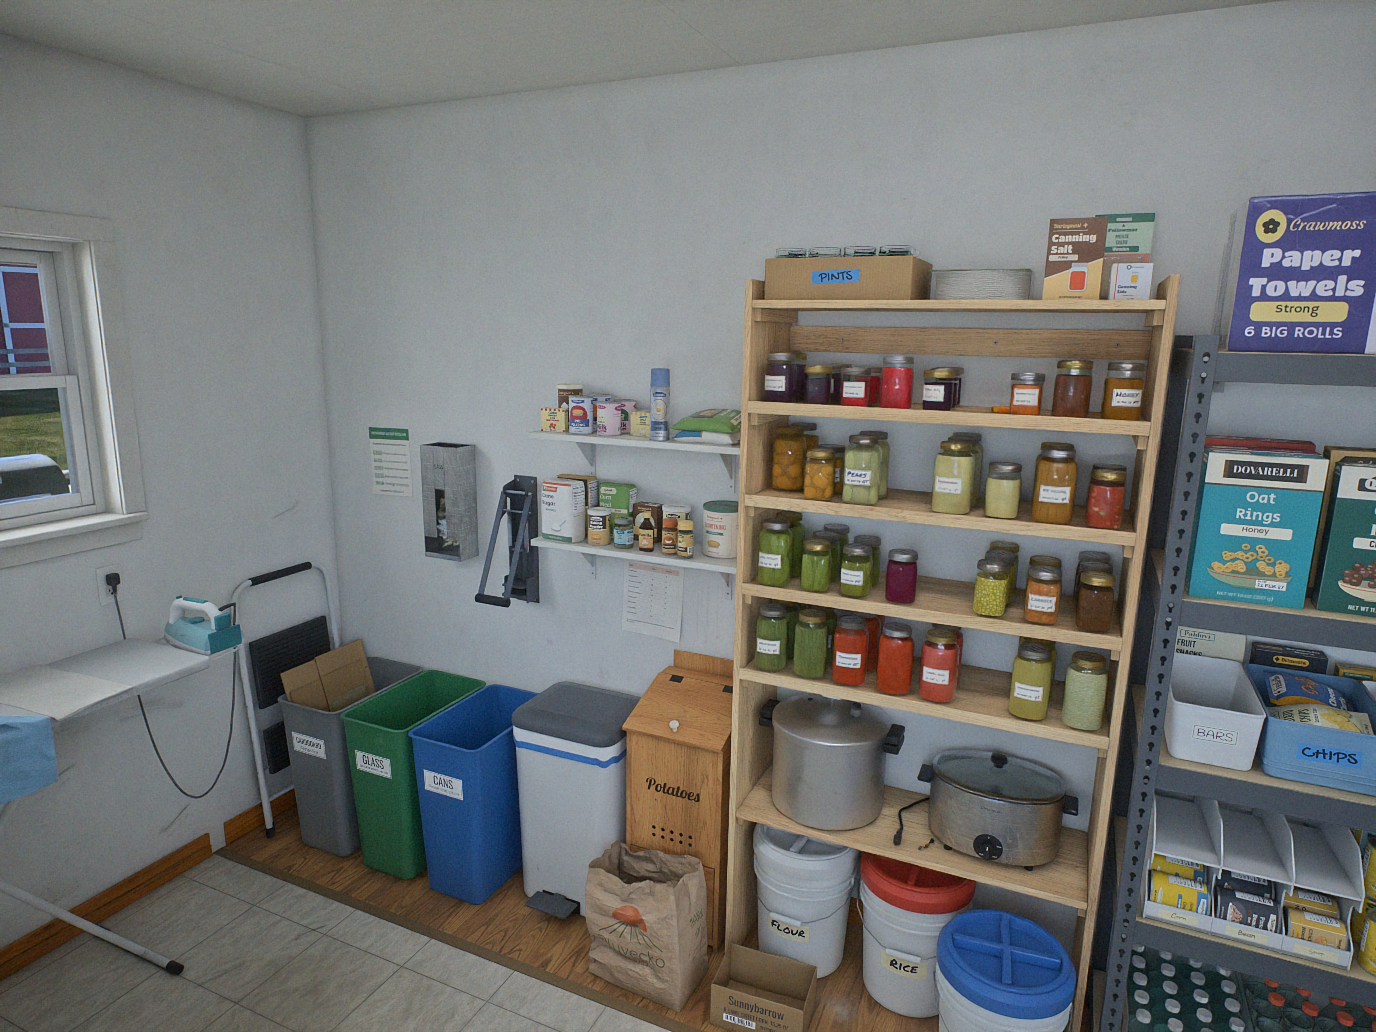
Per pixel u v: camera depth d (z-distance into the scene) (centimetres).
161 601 274.3
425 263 294.1
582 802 262.0
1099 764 218.3
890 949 229.2
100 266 245.7
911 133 221.4
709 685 264.7
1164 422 205.4
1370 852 178.2
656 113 249.4
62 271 246.3
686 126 246.3
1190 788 178.0
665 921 231.0
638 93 250.6
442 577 317.0
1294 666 199.3
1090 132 204.7
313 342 317.8
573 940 260.9
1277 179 191.3
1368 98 182.2
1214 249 198.6
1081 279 186.6
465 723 296.8
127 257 253.7
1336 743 168.3
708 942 257.1
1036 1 187.6
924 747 250.3
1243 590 170.5
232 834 306.7
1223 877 188.7
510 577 282.0
